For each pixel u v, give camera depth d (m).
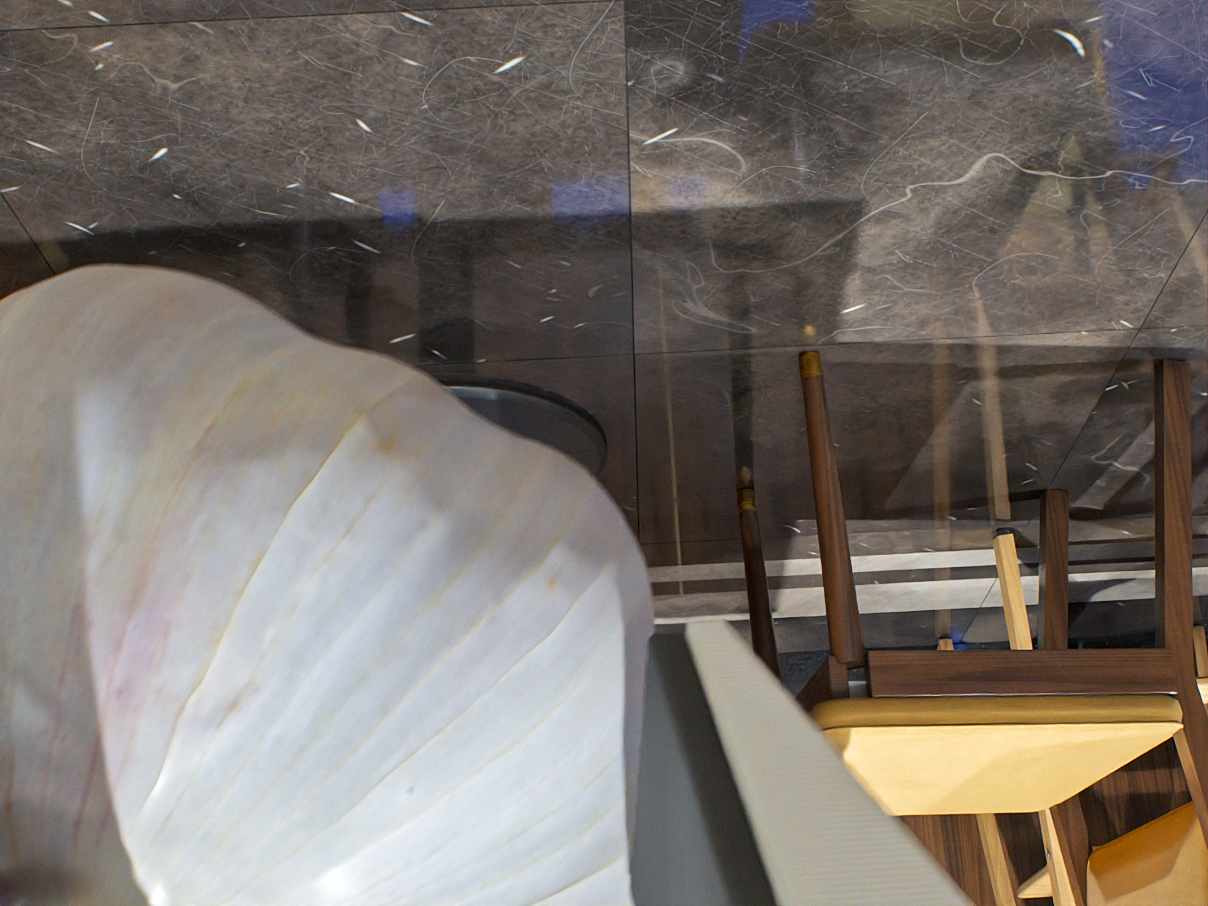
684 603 2.720
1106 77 1.442
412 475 0.085
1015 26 1.370
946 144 1.525
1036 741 1.805
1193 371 2.000
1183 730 1.809
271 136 1.460
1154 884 1.907
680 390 1.977
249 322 0.093
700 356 1.897
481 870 0.084
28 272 1.652
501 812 0.083
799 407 2.038
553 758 0.085
